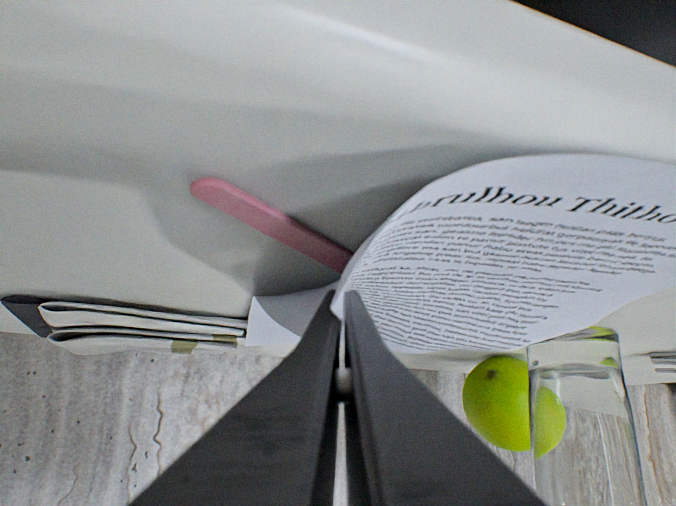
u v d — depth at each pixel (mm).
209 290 206
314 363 76
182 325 240
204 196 112
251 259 163
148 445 362
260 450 56
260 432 60
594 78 89
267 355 411
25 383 345
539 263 151
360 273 157
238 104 82
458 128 86
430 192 91
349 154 96
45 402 346
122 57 72
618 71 92
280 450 56
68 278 197
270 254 157
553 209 114
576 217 117
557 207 112
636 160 92
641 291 175
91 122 89
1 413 335
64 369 357
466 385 348
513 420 315
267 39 70
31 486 329
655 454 535
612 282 166
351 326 89
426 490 51
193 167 104
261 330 255
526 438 319
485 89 81
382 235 117
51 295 229
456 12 80
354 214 124
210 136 92
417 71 77
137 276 190
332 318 92
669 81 98
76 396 354
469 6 82
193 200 120
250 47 71
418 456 55
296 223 128
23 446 334
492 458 55
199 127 89
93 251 162
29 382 346
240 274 181
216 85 78
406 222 114
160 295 219
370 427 61
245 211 119
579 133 89
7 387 341
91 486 341
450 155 95
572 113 87
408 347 236
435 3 79
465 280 171
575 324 204
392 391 68
